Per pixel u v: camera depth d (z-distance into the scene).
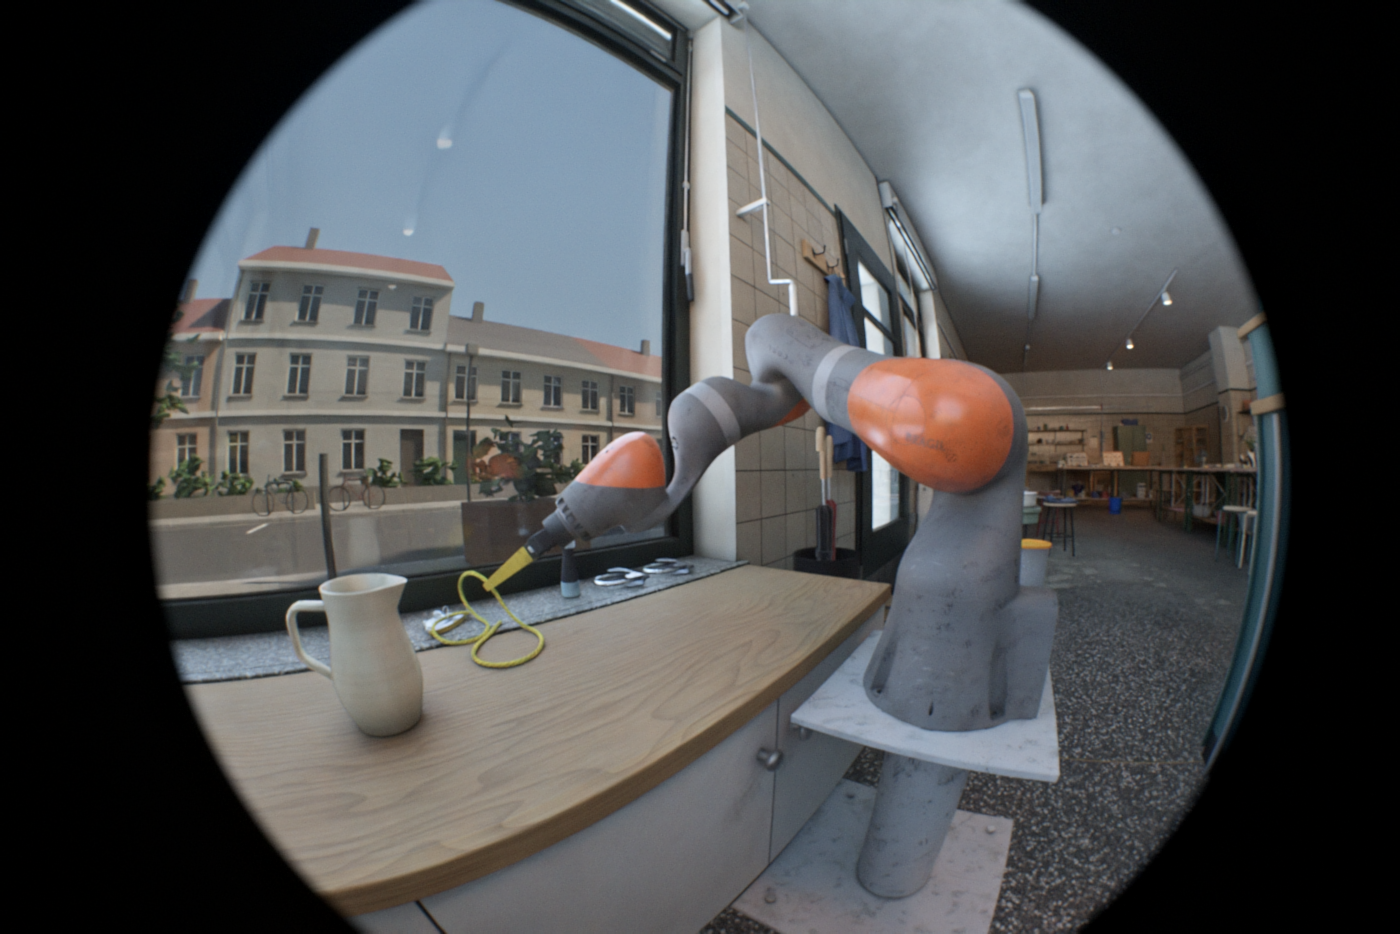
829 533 1.130
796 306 1.035
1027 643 0.367
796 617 0.689
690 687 0.455
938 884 0.426
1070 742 0.698
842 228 1.834
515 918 0.189
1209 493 4.323
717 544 1.197
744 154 1.182
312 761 0.192
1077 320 4.699
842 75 1.602
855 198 2.129
